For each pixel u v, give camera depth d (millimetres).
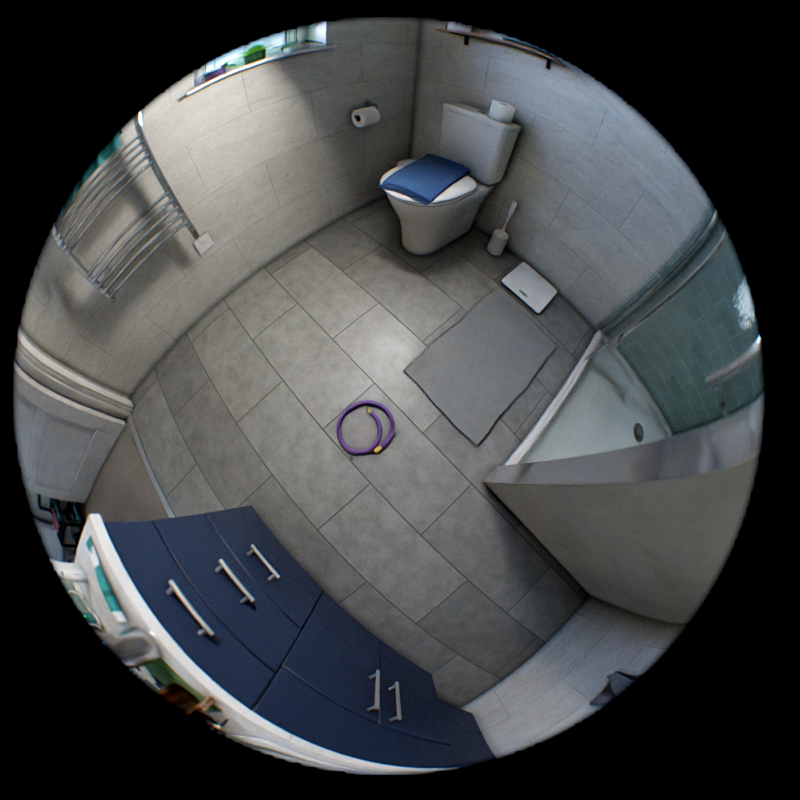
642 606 427
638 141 294
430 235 1231
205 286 1149
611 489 370
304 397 1152
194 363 1193
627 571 447
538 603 887
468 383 1175
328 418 1128
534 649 799
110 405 932
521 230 1260
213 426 1104
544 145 732
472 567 955
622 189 598
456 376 1183
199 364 1192
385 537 994
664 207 458
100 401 852
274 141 769
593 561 616
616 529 415
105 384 916
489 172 963
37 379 357
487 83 582
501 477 901
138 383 1145
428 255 1394
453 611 895
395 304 1291
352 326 1253
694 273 402
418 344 1231
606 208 748
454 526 1008
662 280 702
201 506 995
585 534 564
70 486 731
